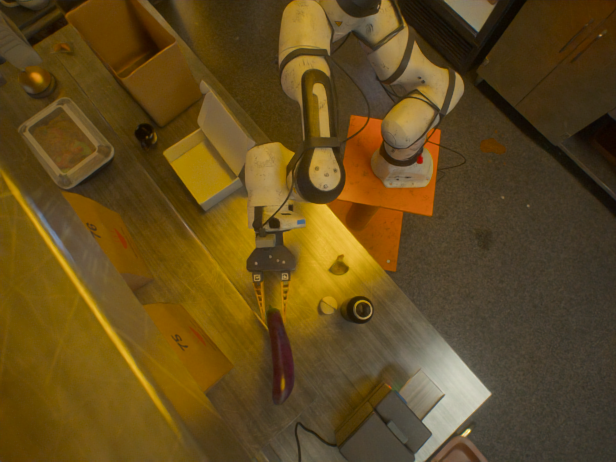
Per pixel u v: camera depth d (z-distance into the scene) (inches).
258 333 31.27
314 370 38.62
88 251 4.70
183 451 3.61
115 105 45.68
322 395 38.05
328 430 37.28
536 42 65.59
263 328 31.37
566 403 69.70
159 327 24.18
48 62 37.27
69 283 3.98
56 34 48.02
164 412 3.70
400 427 33.20
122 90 46.20
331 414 37.64
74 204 26.42
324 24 26.66
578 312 73.78
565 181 80.46
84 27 39.34
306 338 39.38
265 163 26.05
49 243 4.10
